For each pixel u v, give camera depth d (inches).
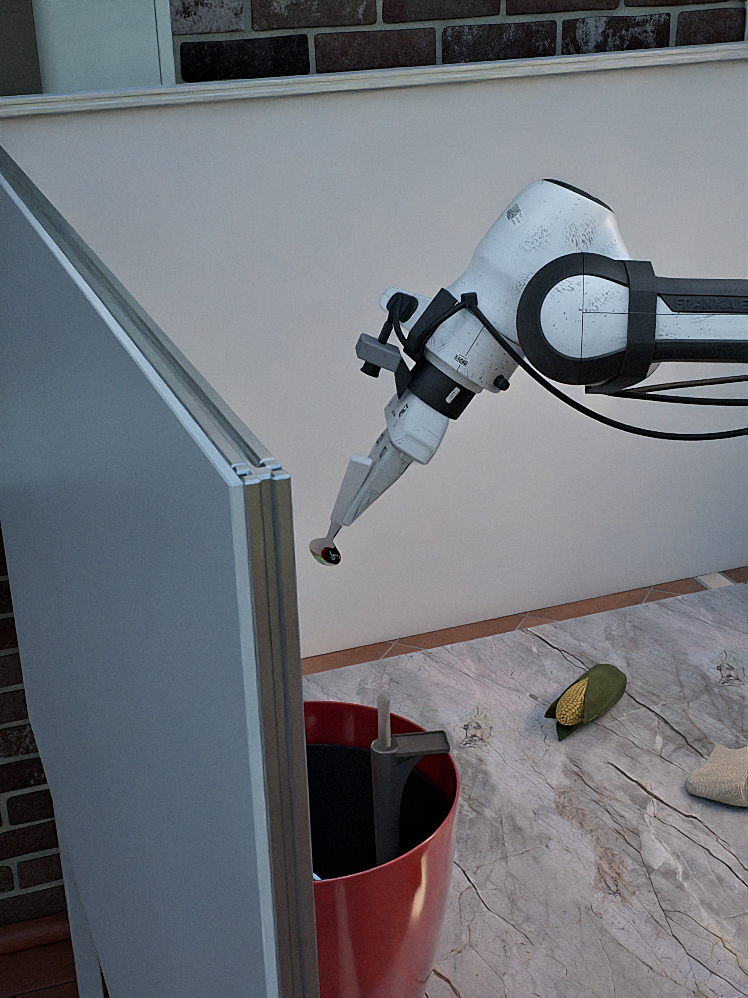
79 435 38.81
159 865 37.77
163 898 38.08
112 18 74.39
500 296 46.18
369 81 72.68
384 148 74.88
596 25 93.48
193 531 25.92
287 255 75.08
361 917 49.47
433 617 86.60
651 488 88.96
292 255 75.18
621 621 87.36
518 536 86.70
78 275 35.29
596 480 87.26
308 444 79.45
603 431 86.16
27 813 101.08
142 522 31.20
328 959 49.94
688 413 87.92
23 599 68.32
